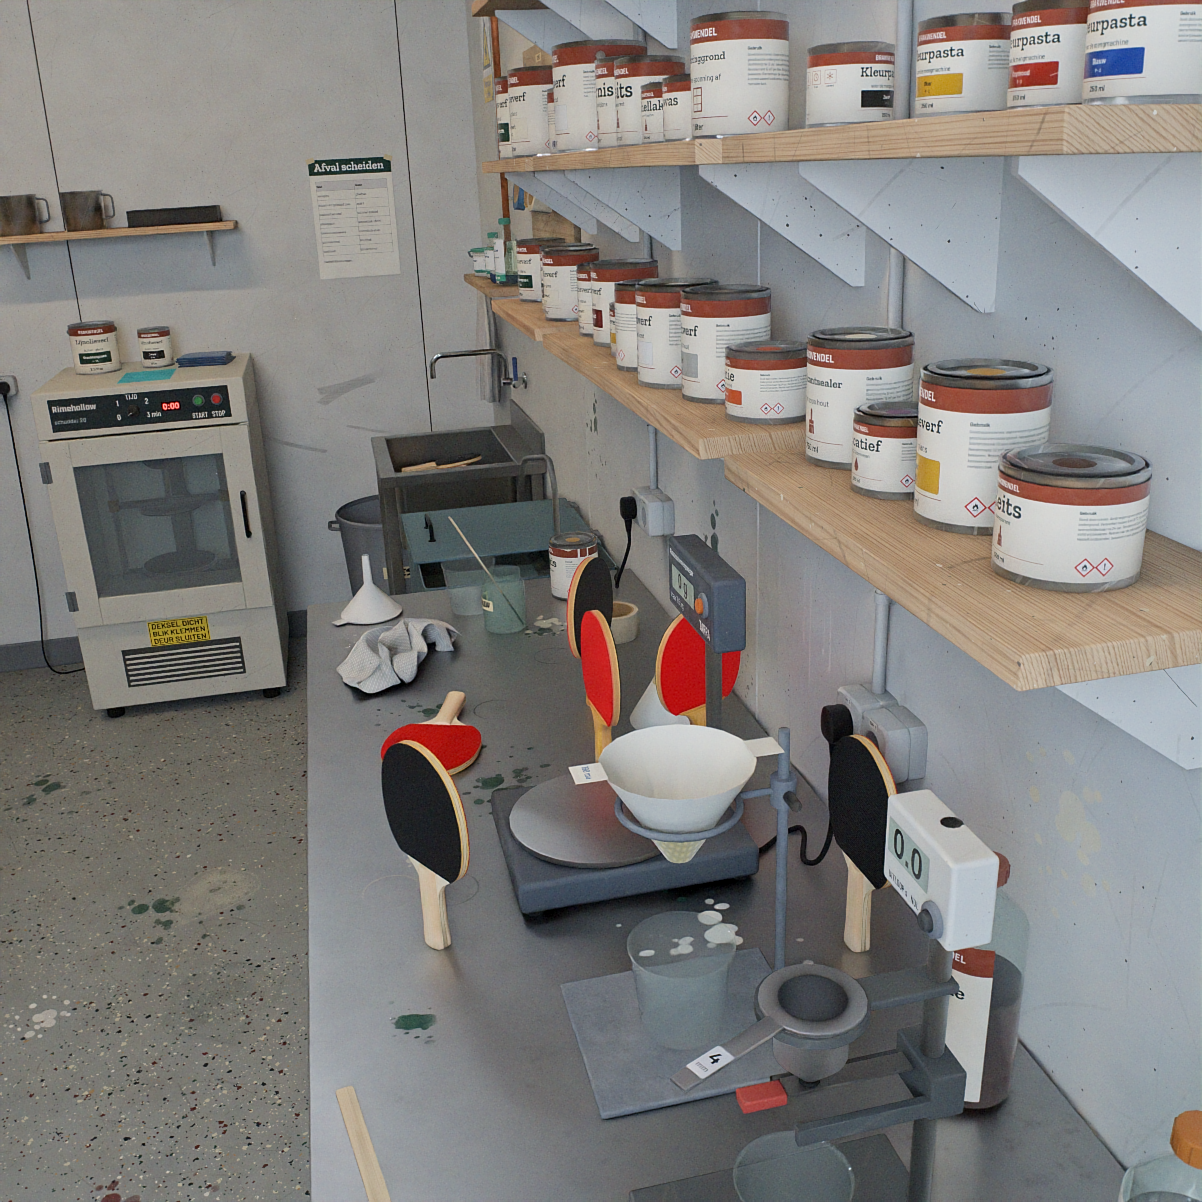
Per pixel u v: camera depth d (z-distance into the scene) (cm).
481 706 195.8
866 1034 118.6
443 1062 117.3
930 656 128.6
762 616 181.4
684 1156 104.8
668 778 115.4
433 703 197.6
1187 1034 92.2
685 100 138.7
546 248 233.5
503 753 179.7
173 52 395.9
